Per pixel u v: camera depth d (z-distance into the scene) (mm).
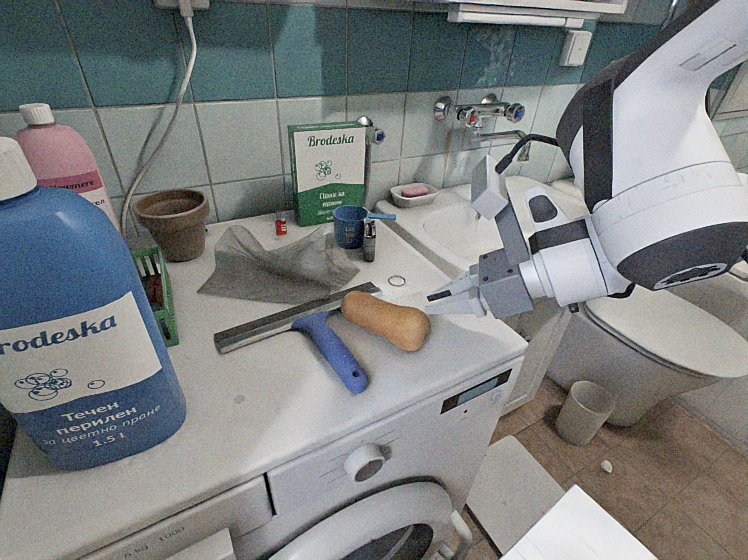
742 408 1339
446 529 673
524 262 415
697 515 1175
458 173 1087
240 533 426
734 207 256
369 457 443
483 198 347
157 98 657
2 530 322
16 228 243
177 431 403
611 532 479
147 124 670
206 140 729
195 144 723
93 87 609
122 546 341
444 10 818
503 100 1026
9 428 414
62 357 292
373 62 804
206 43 650
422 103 912
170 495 351
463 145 1042
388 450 495
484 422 619
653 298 1324
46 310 269
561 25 830
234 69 689
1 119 578
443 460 620
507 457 1277
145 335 330
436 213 951
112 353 311
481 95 983
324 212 792
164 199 668
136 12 587
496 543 1067
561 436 1366
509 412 1452
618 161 289
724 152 273
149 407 359
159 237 620
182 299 581
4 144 241
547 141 368
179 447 389
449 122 979
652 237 272
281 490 420
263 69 712
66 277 266
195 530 381
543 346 1201
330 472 452
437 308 471
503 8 737
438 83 905
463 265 752
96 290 281
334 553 488
